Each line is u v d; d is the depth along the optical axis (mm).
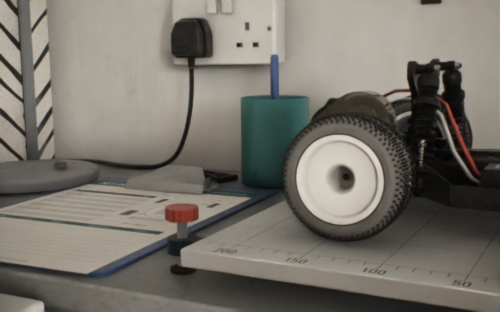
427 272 418
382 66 836
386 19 826
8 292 520
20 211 693
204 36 881
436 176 510
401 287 405
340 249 467
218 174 863
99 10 1013
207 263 464
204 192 772
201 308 444
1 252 553
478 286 393
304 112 806
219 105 943
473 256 449
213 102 947
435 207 585
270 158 797
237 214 682
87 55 1033
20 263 523
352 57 851
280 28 874
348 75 856
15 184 783
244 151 818
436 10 799
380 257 448
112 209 696
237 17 875
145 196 755
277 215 564
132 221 646
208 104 951
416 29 812
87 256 538
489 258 444
